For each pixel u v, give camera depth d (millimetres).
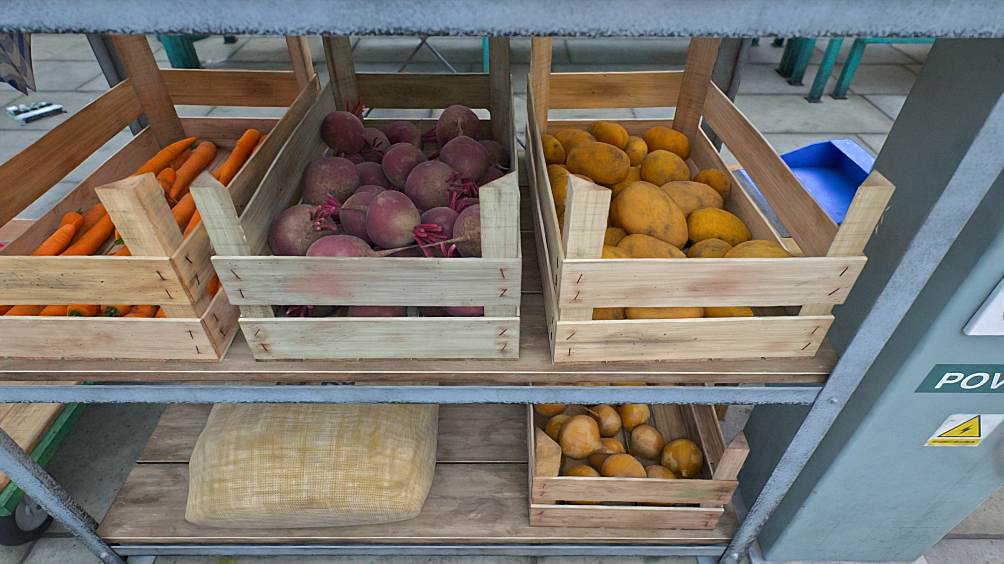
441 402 624
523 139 2184
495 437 999
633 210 689
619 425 971
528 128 920
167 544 969
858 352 564
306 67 857
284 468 783
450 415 1035
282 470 783
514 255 522
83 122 781
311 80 868
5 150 2092
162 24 361
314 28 362
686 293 544
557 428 946
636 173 847
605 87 908
